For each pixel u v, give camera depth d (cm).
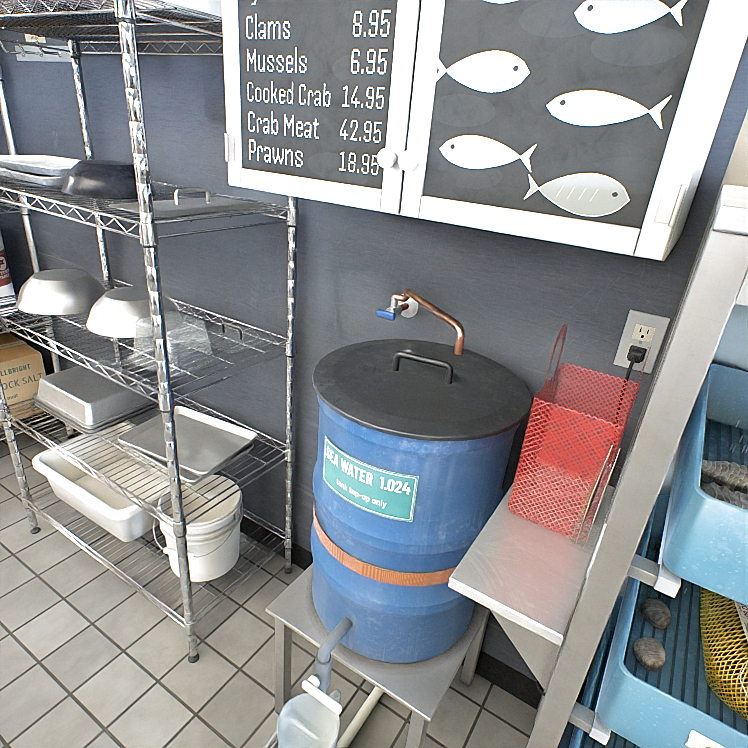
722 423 90.0
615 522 54.6
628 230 65.4
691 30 56.3
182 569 132.1
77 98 157.2
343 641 110.3
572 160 66.7
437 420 85.6
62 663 144.1
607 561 56.6
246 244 145.7
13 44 173.8
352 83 79.6
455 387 97.6
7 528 187.7
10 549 179.0
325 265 133.0
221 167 141.3
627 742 94.1
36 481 212.2
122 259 180.2
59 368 226.3
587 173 66.3
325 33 79.3
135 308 136.7
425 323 122.5
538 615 65.5
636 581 78.9
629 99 61.4
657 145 61.3
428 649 107.9
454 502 91.0
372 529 93.9
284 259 139.8
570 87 64.2
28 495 180.2
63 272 154.7
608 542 55.8
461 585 69.2
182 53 131.7
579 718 70.7
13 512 195.2
